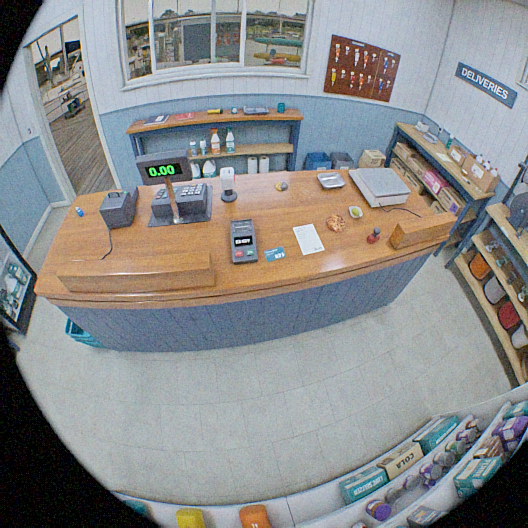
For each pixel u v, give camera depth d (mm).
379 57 2055
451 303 1756
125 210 815
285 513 537
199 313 881
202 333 1041
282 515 526
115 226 824
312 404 1148
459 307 1719
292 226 1009
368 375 1304
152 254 785
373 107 2490
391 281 1292
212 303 821
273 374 1274
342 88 2221
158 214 914
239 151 2222
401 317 1655
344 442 958
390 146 2857
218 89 1908
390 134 2826
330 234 1002
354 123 2577
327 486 673
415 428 977
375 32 1874
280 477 774
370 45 1948
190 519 359
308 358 1382
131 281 610
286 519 507
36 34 648
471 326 1554
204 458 784
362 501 456
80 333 948
